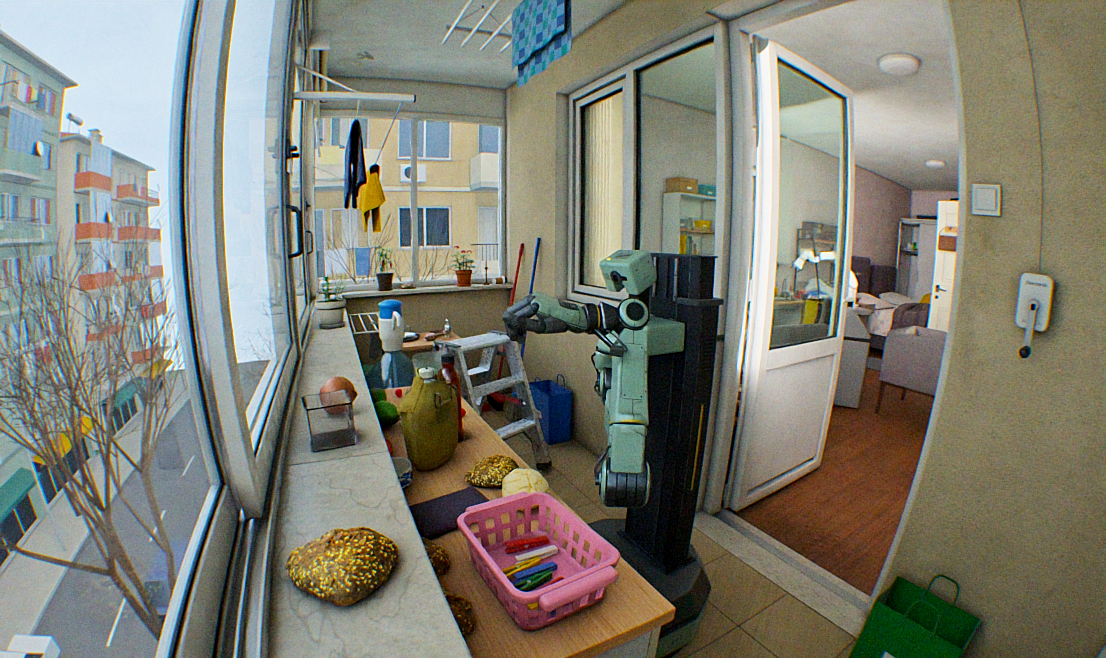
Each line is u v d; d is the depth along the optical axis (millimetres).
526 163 3226
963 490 927
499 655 481
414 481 897
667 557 1357
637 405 870
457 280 3503
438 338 3172
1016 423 792
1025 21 556
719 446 2007
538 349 3357
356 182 1440
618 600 576
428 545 647
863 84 2857
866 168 5900
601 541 593
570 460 2708
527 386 2551
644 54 2044
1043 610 644
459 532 733
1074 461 634
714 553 1795
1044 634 621
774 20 1427
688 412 1238
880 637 974
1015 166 719
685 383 1223
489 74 3070
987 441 868
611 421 873
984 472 872
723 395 1963
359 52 2471
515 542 680
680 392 1239
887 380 3174
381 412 1133
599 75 2388
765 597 1497
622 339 908
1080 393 627
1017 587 735
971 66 746
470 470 902
